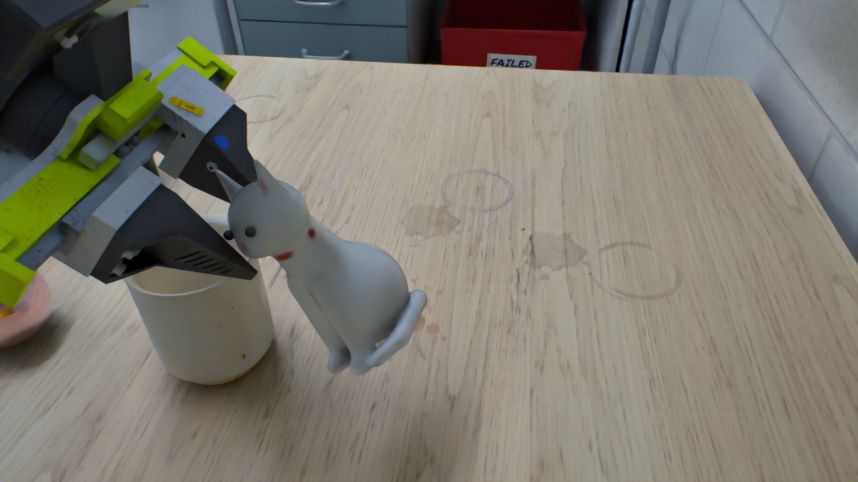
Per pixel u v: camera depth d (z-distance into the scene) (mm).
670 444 401
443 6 2287
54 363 456
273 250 310
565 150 681
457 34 1904
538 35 1874
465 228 576
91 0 221
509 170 651
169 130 322
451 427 411
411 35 1838
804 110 695
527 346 465
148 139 314
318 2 1709
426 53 2191
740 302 500
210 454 398
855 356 457
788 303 498
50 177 265
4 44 207
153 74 334
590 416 417
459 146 690
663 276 524
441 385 438
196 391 435
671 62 1278
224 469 389
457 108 759
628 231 571
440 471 387
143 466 392
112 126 277
